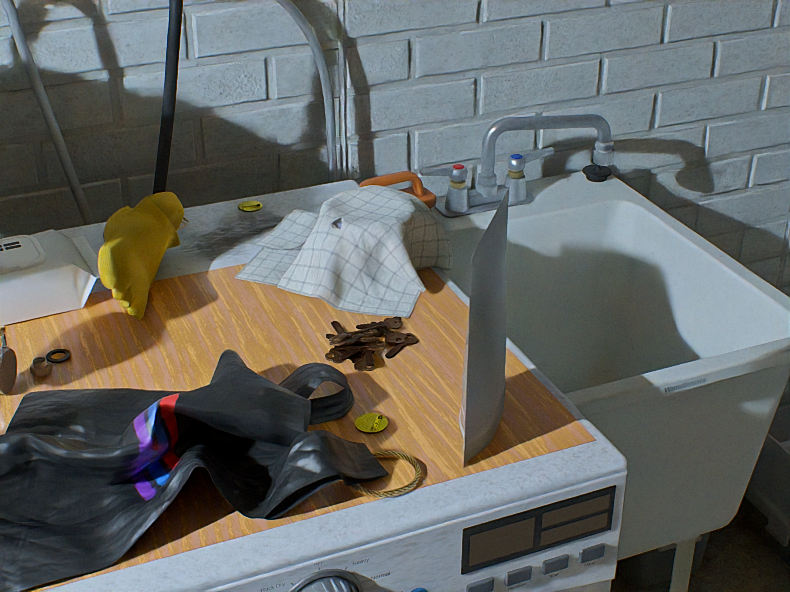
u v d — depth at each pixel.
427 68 1.861
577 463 1.122
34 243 1.371
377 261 1.386
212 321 1.344
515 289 1.925
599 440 1.153
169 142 1.589
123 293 1.278
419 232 1.421
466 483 1.096
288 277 1.406
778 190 2.279
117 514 1.043
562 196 1.948
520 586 1.144
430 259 1.443
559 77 1.966
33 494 1.053
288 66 1.768
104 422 1.163
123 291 1.279
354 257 1.373
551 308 1.967
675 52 2.036
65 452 1.039
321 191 1.649
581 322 2.003
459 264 1.865
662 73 2.045
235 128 1.779
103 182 1.737
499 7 1.862
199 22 1.684
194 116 1.750
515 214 1.890
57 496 1.061
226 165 1.801
